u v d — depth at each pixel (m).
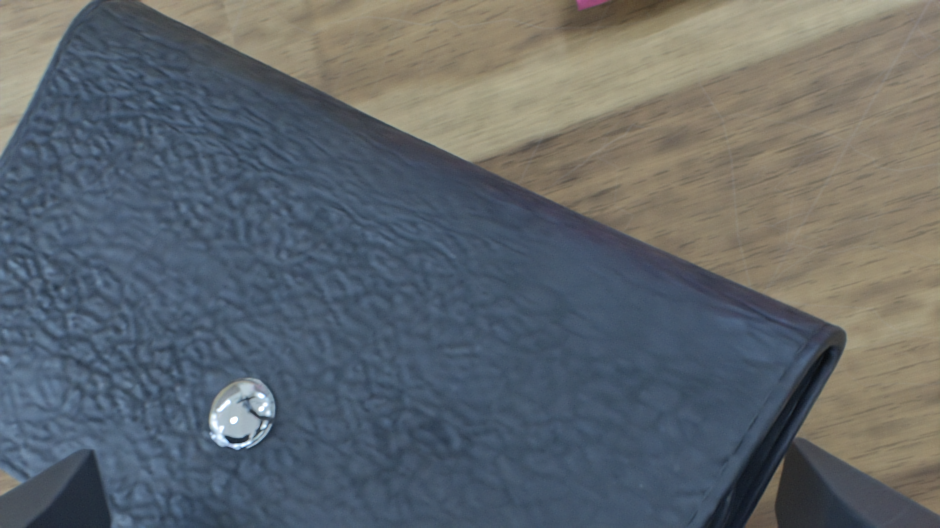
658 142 0.152
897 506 0.108
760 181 0.150
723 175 0.150
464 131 0.157
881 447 0.149
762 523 0.153
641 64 0.151
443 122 0.157
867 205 0.147
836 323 0.149
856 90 0.146
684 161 0.151
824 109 0.147
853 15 0.146
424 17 0.157
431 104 0.158
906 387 0.148
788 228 0.149
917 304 0.147
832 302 0.149
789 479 0.125
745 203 0.150
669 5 0.150
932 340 0.147
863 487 0.113
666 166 0.152
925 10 0.144
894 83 0.145
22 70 0.170
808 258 0.149
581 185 0.154
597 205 0.154
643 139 0.152
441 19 0.156
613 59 0.152
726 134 0.150
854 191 0.147
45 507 0.109
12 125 0.171
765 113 0.149
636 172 0.153
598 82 0.153
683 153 0.151
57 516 0.111
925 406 0.148
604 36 0.152
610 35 0.152
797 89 0.148
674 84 0.151
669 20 0.150
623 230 0.154
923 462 0.148
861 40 0.146
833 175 0.148
